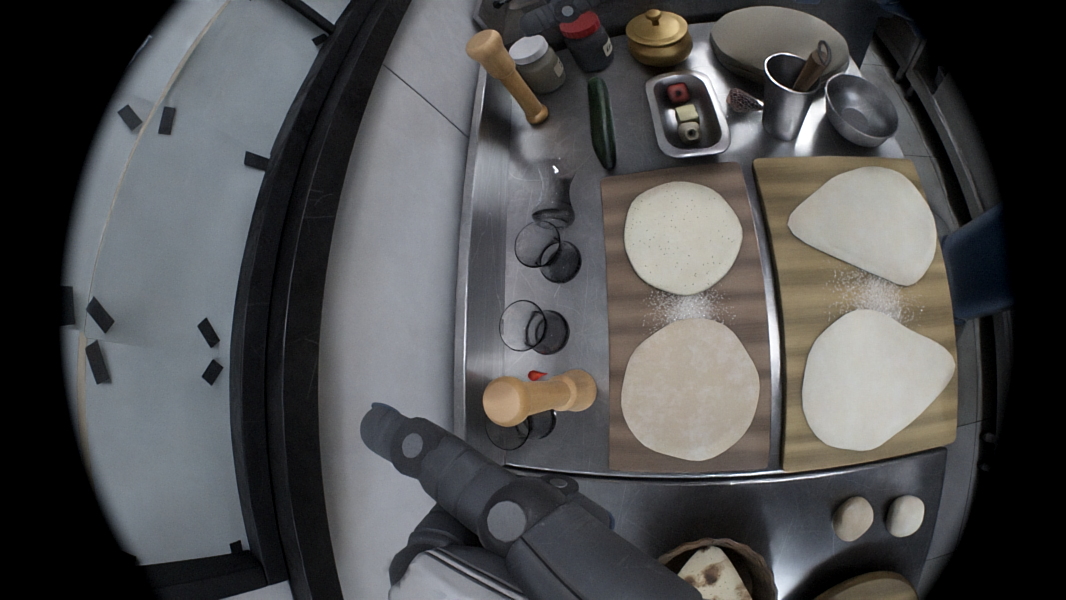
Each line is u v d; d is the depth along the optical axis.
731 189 0.398
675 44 0.419
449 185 0.469
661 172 0.443
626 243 0.443
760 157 0.401
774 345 0.369
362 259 0.327
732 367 0.368
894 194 0.280
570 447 0.462
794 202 0.358
